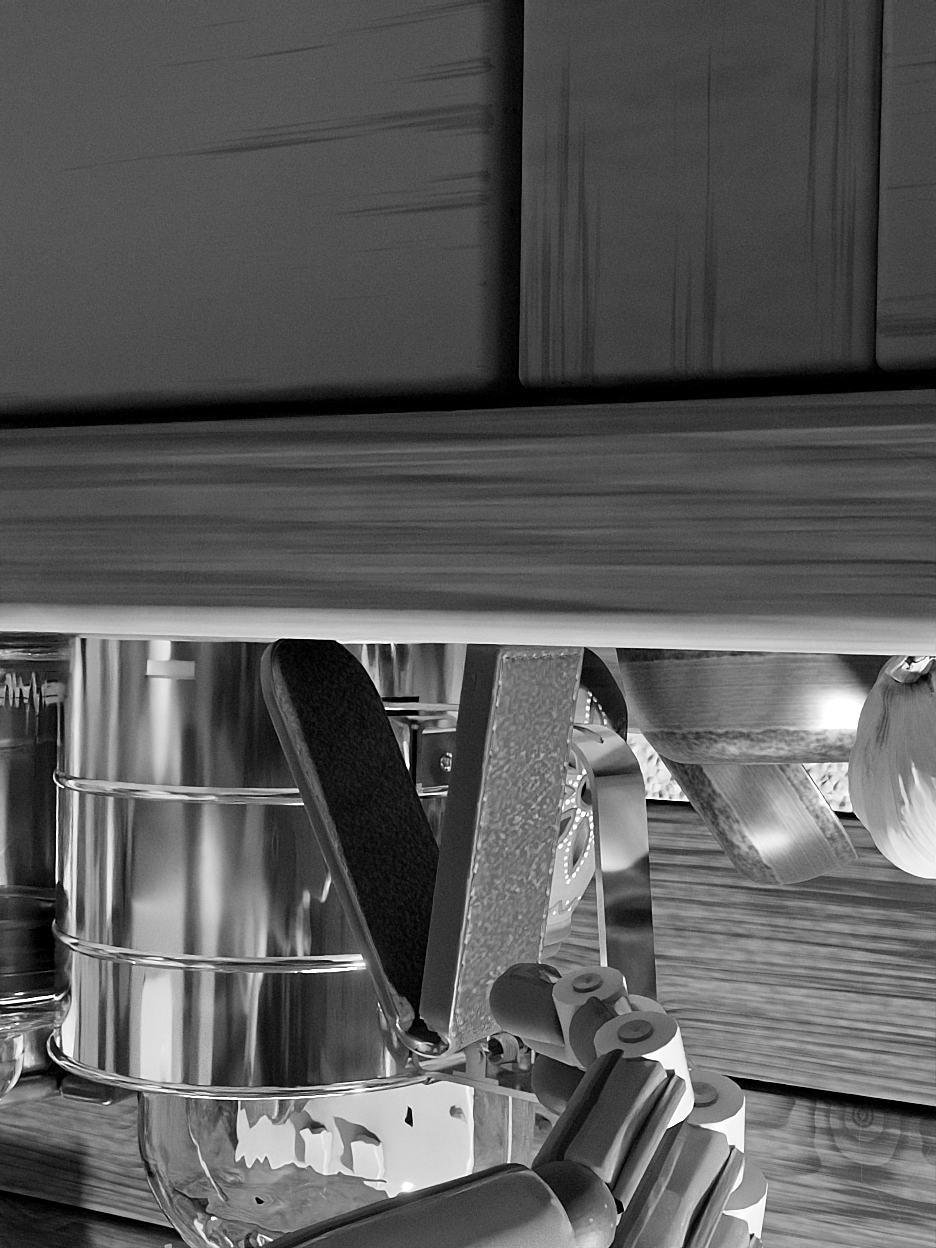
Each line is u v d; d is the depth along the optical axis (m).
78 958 0.391
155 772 0.376
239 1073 0.373
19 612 0.297
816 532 0.231
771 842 0.608
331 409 0.320
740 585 0.236
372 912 0.299
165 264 0.310
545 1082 0.233
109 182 0.315
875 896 0.759
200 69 0.306
